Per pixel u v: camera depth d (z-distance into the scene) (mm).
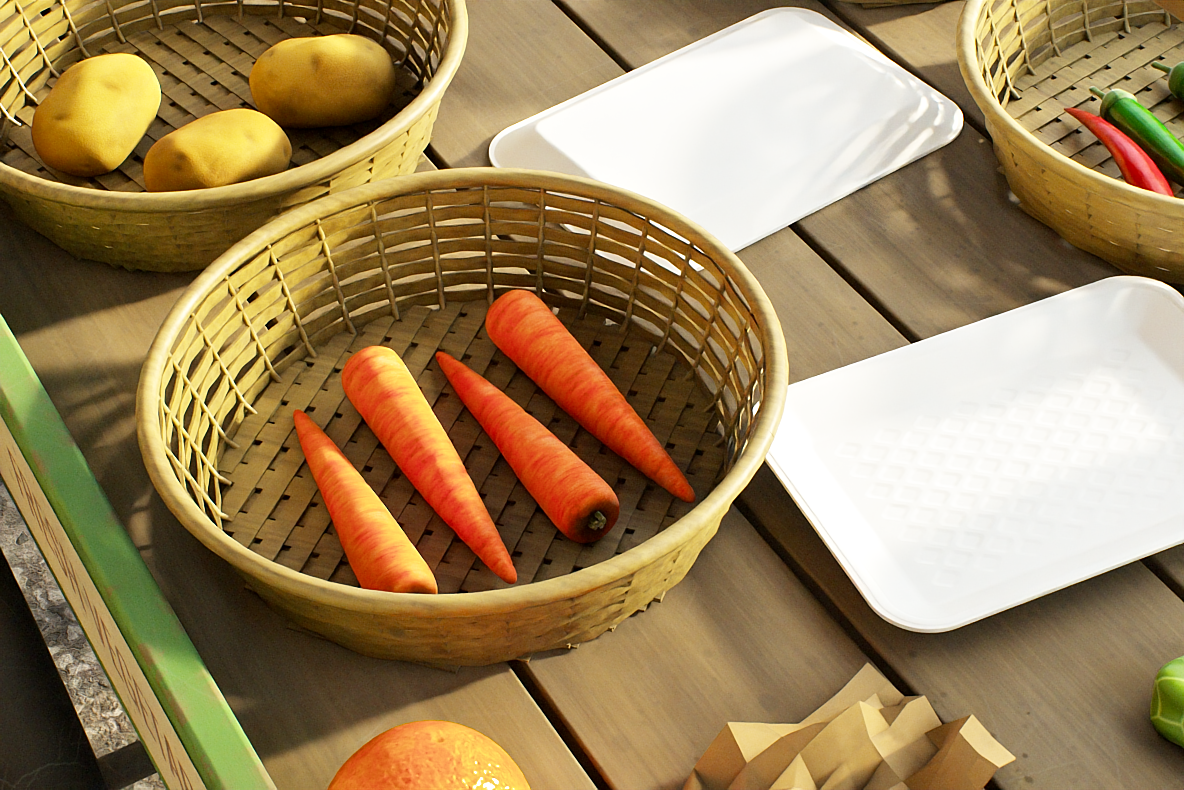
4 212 1066
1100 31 1130
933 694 825
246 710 833
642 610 859
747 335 908
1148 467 903
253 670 848
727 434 917
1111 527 879
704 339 941
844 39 1132
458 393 942
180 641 801
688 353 954
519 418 909
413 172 1077
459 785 710
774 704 825
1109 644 840
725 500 820
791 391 925
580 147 1058
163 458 848
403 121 1004
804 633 850
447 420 940
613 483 908
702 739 814
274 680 843
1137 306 965
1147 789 790
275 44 1156
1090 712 816
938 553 873
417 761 714
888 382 934
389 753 719
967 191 1047
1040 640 842
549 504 876
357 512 870
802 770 781
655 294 1001
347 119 1080
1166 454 907
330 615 821
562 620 823
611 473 912
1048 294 990
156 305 1010
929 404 935
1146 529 875
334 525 882
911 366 938
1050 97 1094
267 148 1036
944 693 825
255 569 804
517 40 1157
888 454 914
